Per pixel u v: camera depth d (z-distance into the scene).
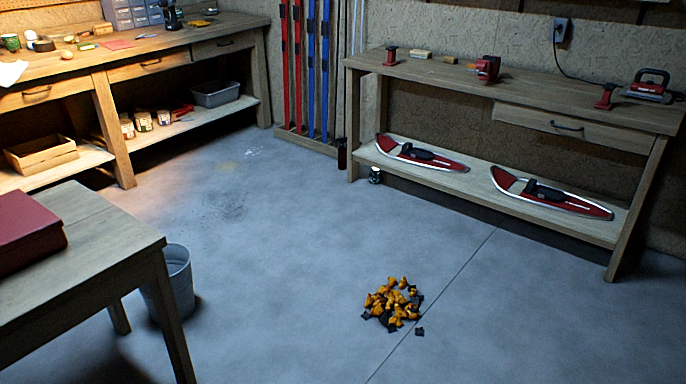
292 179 3.246
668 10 2.088
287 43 3.494
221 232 2.718
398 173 2.902
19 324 1.188
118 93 3.507
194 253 2.554
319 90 3.602
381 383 1.845
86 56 2.665
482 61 2.270
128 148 3.090
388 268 2.433
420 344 2.008
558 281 2.340
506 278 2.361
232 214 2.878
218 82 3.927
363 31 3.126
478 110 2.844
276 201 3.002
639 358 1.943
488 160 2.943
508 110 2.281
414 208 2.918
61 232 1.383
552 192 2.568
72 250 1.403
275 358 1.952
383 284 2.329
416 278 2.365
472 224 2.765
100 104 2.815
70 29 3.095
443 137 3.079
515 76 2.452
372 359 1.943
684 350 1.978
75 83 2.668
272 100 3.995
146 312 2.184
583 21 2.306
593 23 2.283
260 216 2.857
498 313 2.158
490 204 2.580
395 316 2.097
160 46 2.947
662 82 2.095
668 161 2.330
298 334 2.061
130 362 1.945
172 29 3.213
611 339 2.028
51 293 1.247
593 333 2.056
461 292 2.277
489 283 2.330
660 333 2.056
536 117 2.210
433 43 2.847
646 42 2.185
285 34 3.457
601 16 2.251
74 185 1.734
